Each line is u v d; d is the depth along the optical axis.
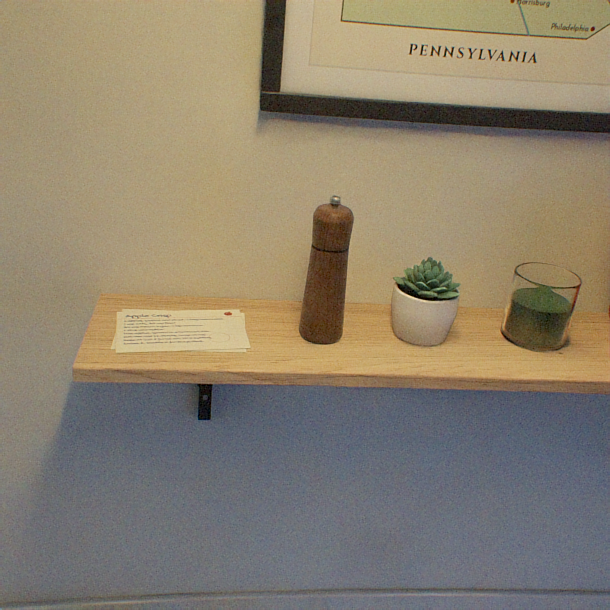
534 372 0.853
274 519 1.139
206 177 0.887
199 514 1.118
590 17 0.849
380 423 1.081
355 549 1.185
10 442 1.023
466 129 0.897
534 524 1.201
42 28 0.799
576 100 0.889
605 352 0.918
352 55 0.836
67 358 0.975
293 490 1.118
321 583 1.209
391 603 1.226
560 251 0.986
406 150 0.900
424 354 0.867
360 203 0.924
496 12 0.834
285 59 0.829
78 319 0.952
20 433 1.018
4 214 0.882
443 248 0.965
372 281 0.975
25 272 0.916
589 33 0.856
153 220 0.904
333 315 0.850
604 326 0.988
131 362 0.787
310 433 1.075
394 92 0.859
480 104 0.877
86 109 0.839
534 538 1.215
